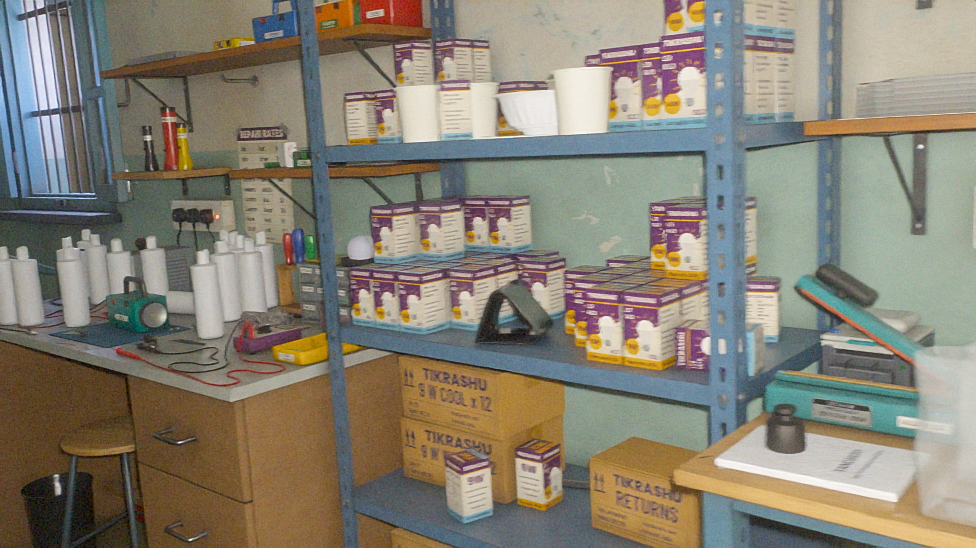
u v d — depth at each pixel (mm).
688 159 1665
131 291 2354
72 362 2856
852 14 1436
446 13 1984
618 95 1437
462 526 1667
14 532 2755
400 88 1596
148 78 2730
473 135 1545
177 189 2864
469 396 1763
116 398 2974
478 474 1683
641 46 1396
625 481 1566
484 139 1451
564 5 1792
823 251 1514
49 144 3772
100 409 2935
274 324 2182
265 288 2443
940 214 1397
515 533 1626
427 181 2122
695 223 1413
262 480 1754
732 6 1142
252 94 2522
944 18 1352
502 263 1722
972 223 1370
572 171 1842
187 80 2726
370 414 1961
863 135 1454
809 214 1532
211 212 2661
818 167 1497
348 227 2339
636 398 1826
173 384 1797
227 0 2529
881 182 1447
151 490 1976
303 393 1817
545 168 1886
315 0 2283
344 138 2093
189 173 2543
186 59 2318
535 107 1459
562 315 1759
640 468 1554
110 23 2973
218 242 2278
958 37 1343
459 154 1492
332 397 1822
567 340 1562
